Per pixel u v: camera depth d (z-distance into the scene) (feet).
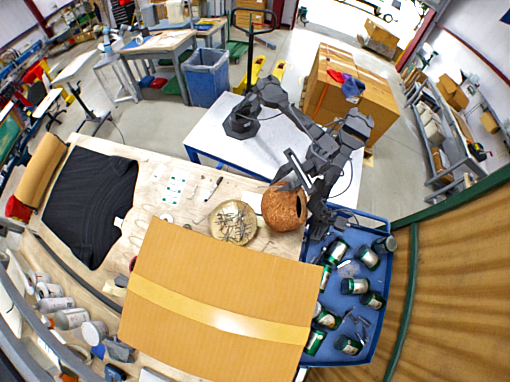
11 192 4.255
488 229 0.860
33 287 1.107
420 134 7.943
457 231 1.317
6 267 0.741
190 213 2.405
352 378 1.833
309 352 1.652
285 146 3.083
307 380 2.954
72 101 6.932
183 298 1.153
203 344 1.030
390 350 1.542
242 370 0.968
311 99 5.267
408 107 8.875
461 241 1.215
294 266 1.321
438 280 1.377
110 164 2.545
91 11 8.737
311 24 12.761
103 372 1.164
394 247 2.113
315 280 1.288
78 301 1.549
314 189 1.583
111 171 2.508
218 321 1.114
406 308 1.646
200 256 1.291
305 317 1.171
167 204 2.419
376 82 5.062
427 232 1.848
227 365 0.977
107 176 2.468
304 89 7.280
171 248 1.288
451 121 4.804
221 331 1.088
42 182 1.991
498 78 2.544
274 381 0.938
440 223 1.643
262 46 9.463
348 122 1.645
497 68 2.278
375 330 1.927
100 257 1.985
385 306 1.989
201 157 5.964
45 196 2.156
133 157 2.658
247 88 5.715
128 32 11.091
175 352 0.971
